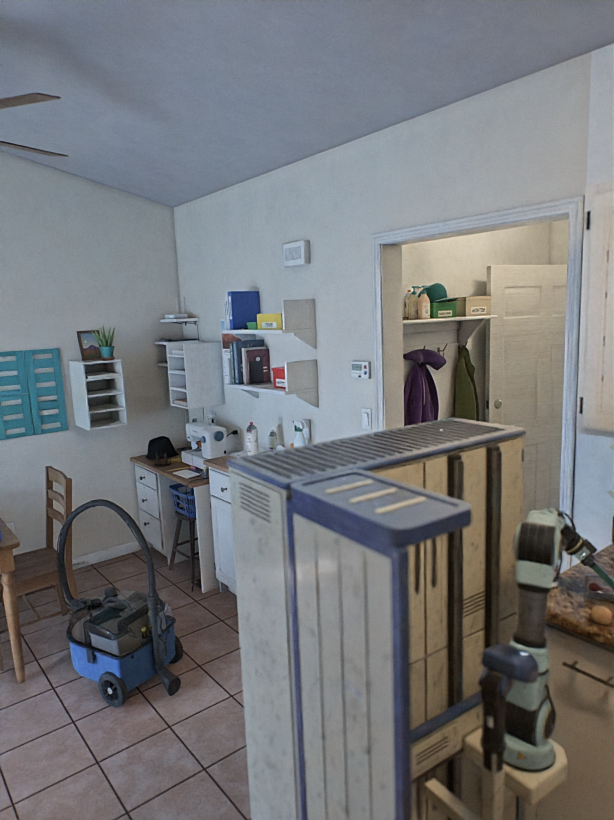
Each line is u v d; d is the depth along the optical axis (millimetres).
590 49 1971
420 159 2600
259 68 2367
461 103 2400
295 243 3294
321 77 2370
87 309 4171
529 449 4152
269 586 1254
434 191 2564
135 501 4550
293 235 3377
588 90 2006
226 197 3878
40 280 3960
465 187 2438
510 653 1175
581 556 1680
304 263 3264
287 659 1228
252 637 1359
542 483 4243
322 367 3332
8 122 3267
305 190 3240
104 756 2442
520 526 1398
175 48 2306
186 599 3770
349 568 1000
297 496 1108
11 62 2593
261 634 1317
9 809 2195
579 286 2109
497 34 1960
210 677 2946
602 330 1765
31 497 4074
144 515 4448
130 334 4384
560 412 4218
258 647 1339
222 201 3923
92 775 2343
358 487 1112
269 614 1271
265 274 3648
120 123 3077
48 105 2979
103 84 2679
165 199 4293
